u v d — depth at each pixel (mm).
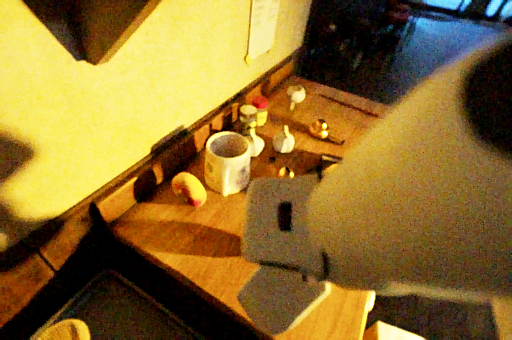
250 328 394
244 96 746
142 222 484
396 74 3365
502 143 68
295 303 218
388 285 147
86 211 443
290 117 801
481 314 1281
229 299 403
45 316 463
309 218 181
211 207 524
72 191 405
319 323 393
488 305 1316
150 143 511
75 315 425
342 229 140
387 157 98
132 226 476
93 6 278
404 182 90
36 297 430
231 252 459
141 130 477
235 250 462
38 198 365
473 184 72
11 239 358
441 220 81
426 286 109
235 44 635
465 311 1281
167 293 561
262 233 190
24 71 295
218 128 683
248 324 389
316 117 816
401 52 4008
